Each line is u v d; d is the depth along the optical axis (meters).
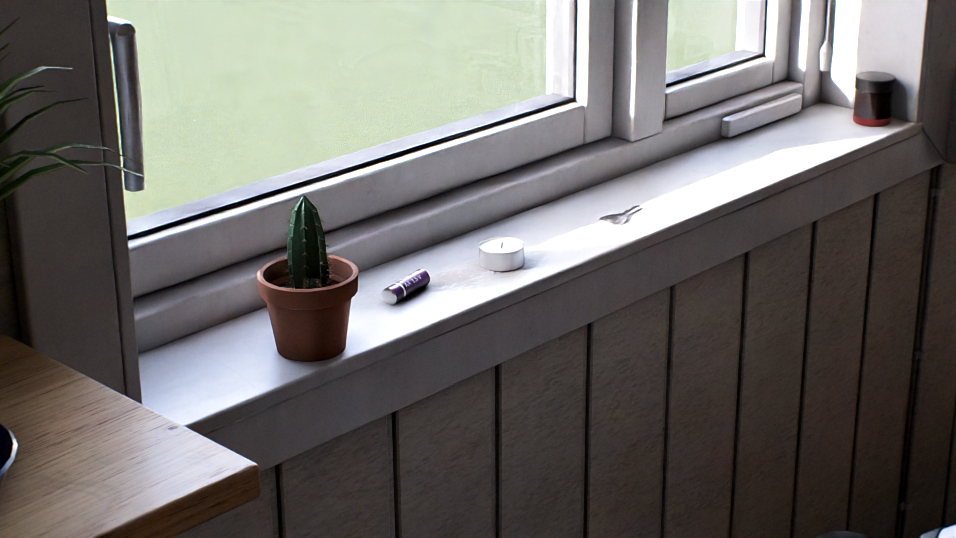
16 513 0.811
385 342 1.251
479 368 1.340
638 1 1.564
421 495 1.351
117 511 0.813
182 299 1.257
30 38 0.965
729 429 1.676
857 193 1.713
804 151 1.677
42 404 0.922
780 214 1.614
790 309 1.704
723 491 1.698
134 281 1.244
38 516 0.809
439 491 1.366
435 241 1.443
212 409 1.147
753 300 1.647
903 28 1.745
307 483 1.250
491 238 1.407
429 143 1.458
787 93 1.792
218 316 1.284
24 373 0.960
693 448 1.635
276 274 1.242
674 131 1.659
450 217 1.449
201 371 1.204
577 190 1.569
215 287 1.279
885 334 1.870
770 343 1.692
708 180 1.595
